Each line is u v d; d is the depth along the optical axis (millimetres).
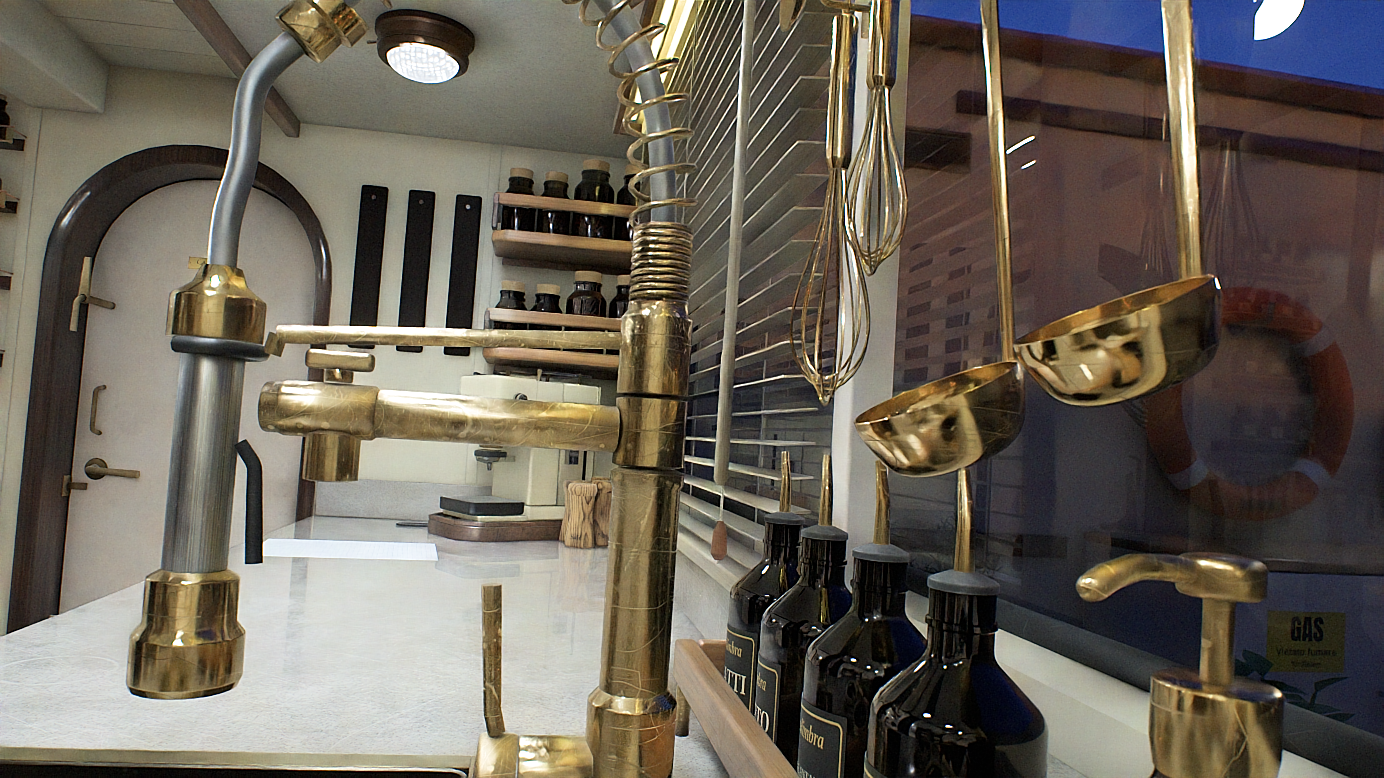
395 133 2104
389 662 839
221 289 427
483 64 1670
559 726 690
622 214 1989
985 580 369
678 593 1214
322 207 2070
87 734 600
